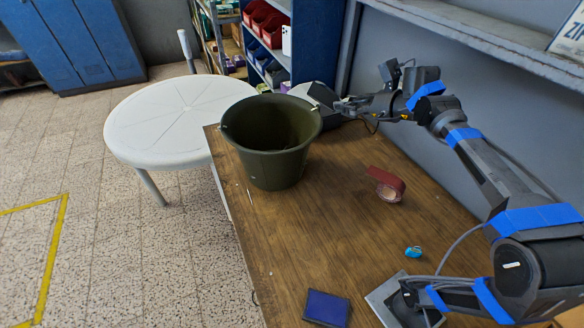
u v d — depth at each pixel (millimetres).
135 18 3068
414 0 687
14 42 2742
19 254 1569
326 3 1025
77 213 1792
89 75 2839
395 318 580
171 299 1401
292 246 717
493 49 461
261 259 689
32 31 2389
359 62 1109
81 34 2565
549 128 561
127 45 2803
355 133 1087
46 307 1360
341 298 608
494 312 305
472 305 349
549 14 505
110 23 2607
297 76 1208
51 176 2040
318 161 963
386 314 586
